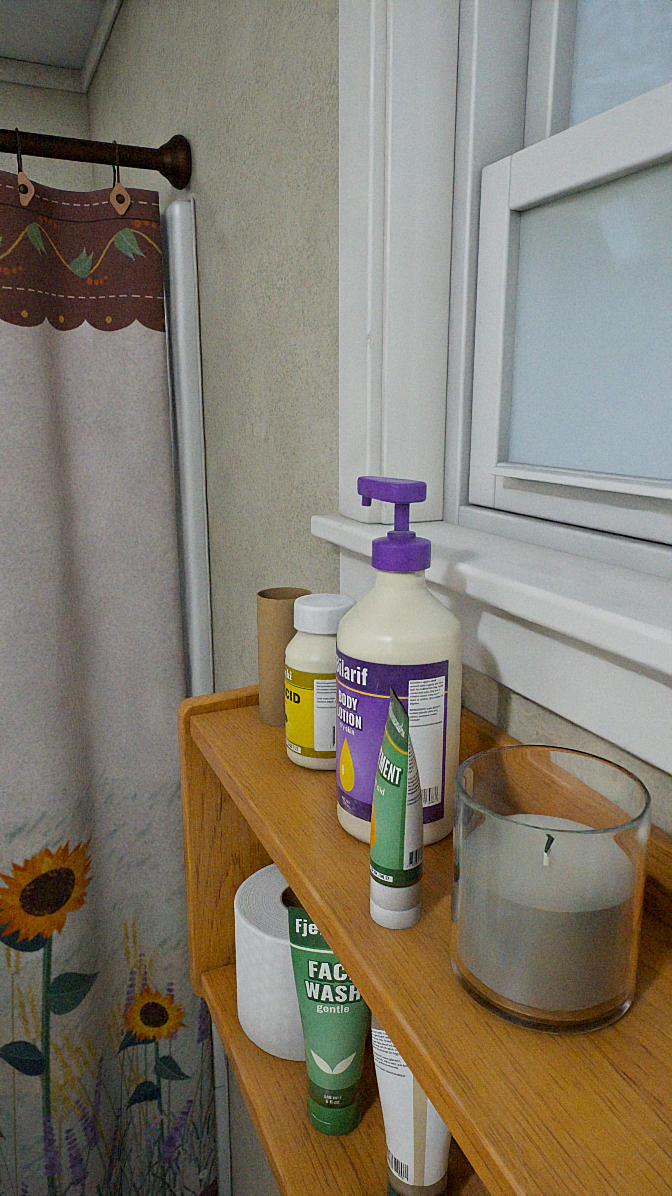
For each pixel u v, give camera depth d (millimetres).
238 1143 1351
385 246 602
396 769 364
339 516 695
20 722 1073
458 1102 295
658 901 393
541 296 561
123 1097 1299
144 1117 1329
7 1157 1208
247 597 1013
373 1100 579
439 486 661
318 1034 537
